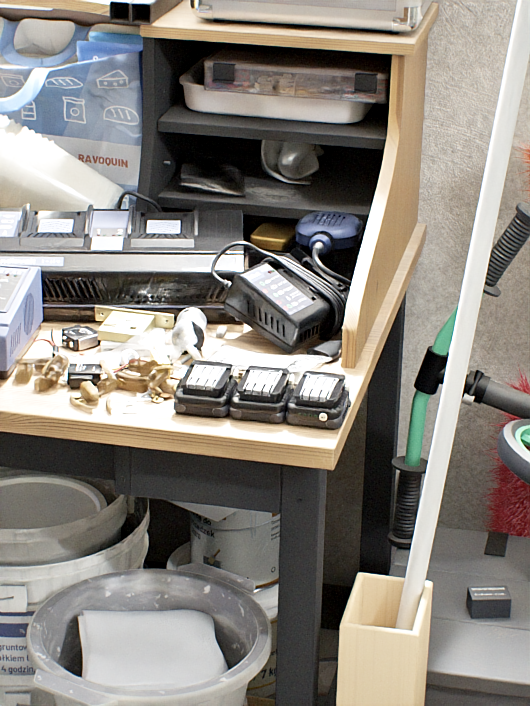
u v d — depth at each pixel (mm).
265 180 2548
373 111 2494
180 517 2974
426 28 2407
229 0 2341
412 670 2078
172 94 2499
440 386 2779
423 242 2635
